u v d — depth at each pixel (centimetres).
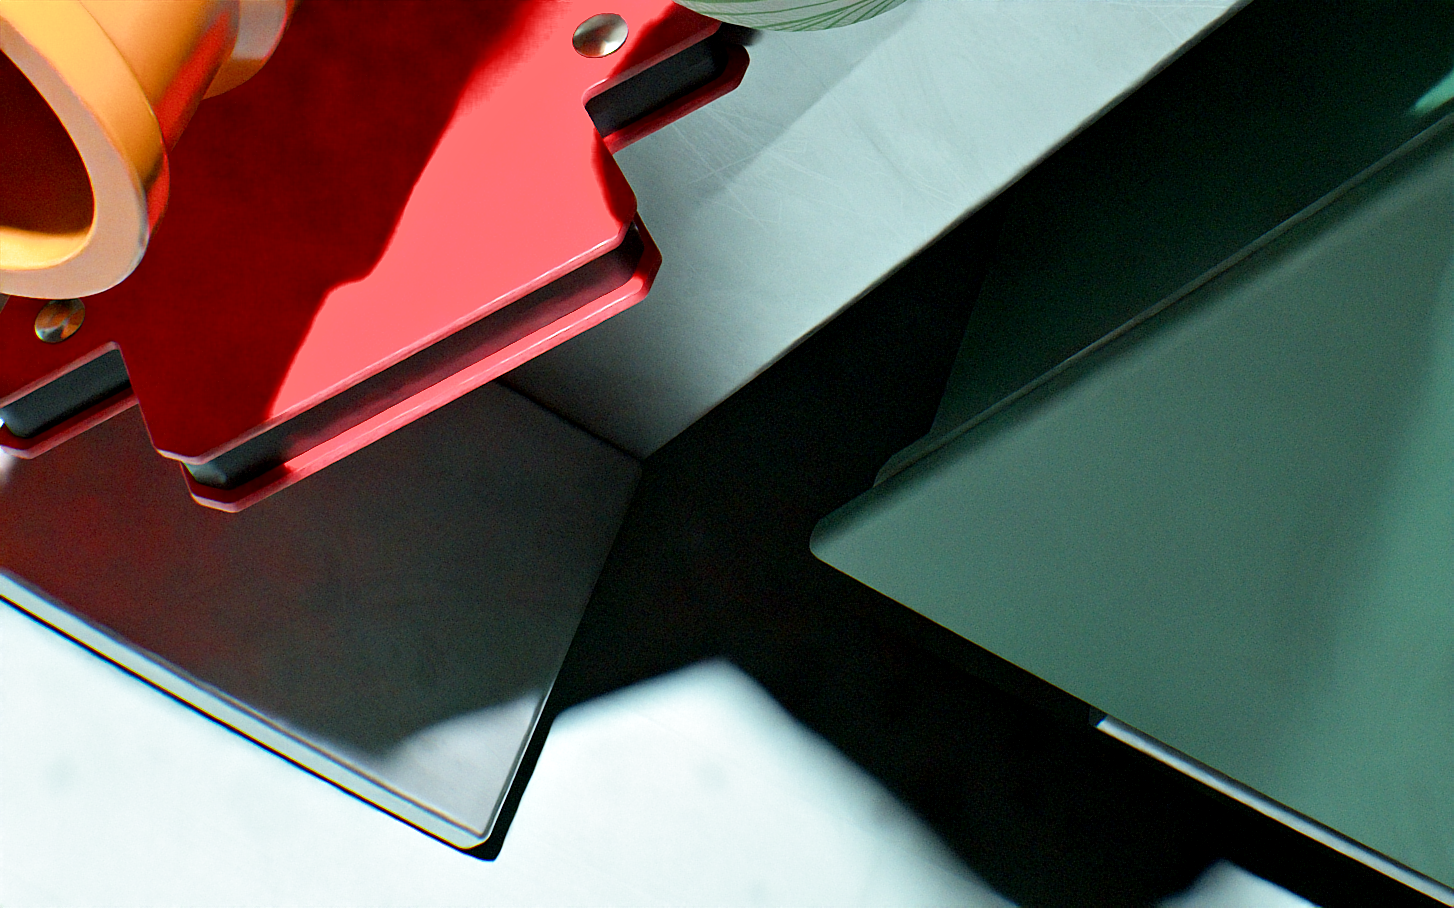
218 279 32.5
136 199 24.3
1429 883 46.0
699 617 46.5
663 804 44.5
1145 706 43.0
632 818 44.1
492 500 44.1
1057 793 48.3
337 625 41.7
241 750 41.3
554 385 44.8
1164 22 31.7
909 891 45.9
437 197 32.6
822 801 45.9
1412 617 37.6
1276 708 41.5
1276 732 42.2
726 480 48.1
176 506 41.3
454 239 32.1
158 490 41.3
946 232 37.0
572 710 44.5
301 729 40.6
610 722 44.7
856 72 34.6
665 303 41.2
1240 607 39.0
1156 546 38.3
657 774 44.7
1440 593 36.7
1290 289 32.0
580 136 32.8
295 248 32.6
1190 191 38.1
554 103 33.3
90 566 40.1
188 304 32.3
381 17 35.2
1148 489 37.0
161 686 40.7
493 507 44.1
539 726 44.1
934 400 51.1
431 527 43.3
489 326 31.8
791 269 39.1
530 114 33.3
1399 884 50.9
